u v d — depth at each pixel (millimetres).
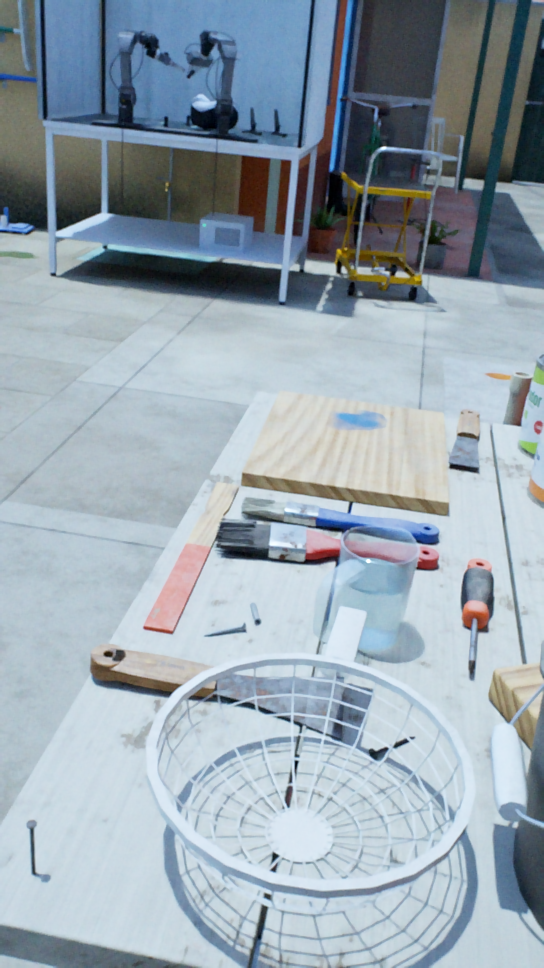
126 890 519
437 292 5695
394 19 8792
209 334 4364
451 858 562
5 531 2439
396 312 5114
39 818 561
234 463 1083
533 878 525
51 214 5004
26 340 4011
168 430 3200
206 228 5095
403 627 792
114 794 585
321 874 542
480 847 572
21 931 493
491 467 1143
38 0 4593
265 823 570
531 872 527
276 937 500
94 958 492
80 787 588
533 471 1061
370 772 624
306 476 1024
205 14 5378
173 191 6162
